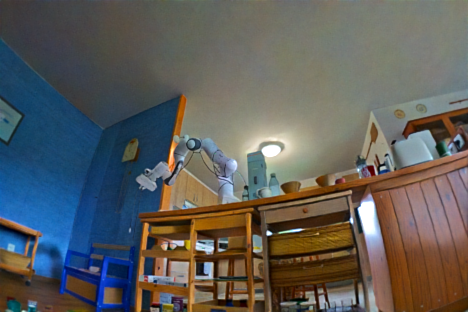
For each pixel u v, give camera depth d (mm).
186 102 2798
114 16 1663
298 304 1016
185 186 3678
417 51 1935
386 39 1887
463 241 646
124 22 1741
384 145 2689
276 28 1918
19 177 1687
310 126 3286
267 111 2992
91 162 2820
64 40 1750
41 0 1269
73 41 1792
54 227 2005
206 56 2199
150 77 2392
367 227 1158
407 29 1721
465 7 1243
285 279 953
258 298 2833
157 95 2655
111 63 2144
